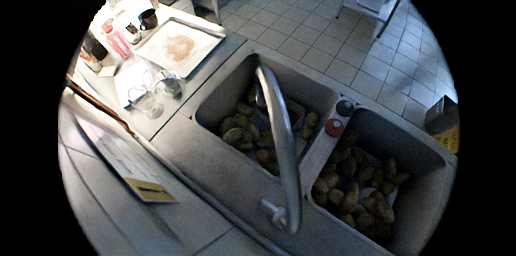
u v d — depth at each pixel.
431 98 1.672
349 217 0.692
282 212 0.447
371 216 0.637
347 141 0.775
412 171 0.729
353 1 1.947
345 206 0.686
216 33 0.820
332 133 0.607
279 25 2.131
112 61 0.808
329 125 0.617
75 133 0.233
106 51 0.816
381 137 0.712
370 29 2.079
